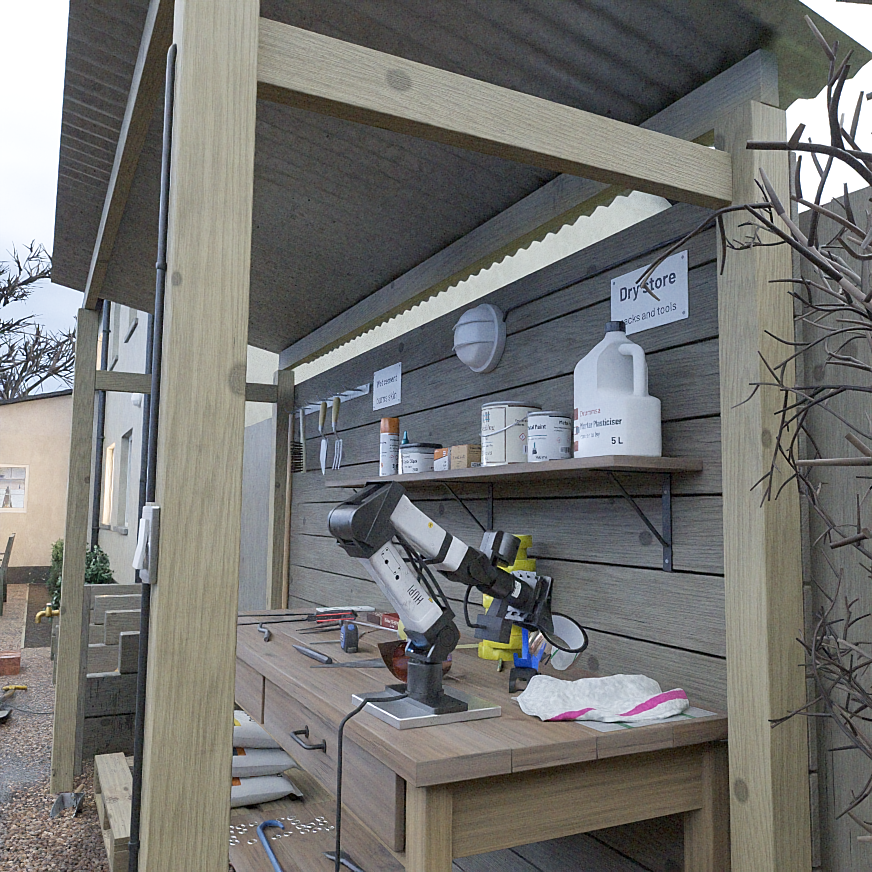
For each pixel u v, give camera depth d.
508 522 2.172
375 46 1.612
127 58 1.832
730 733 1.337
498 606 1.529
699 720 1.379
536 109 1.218
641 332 1.730
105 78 1.939
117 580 10.037
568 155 1.238
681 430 1.605
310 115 1.922
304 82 1.050
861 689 0.951
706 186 1.368
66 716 3.492
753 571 1.313
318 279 3.022
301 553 3.830
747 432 1.340
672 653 1.594
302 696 1.612
